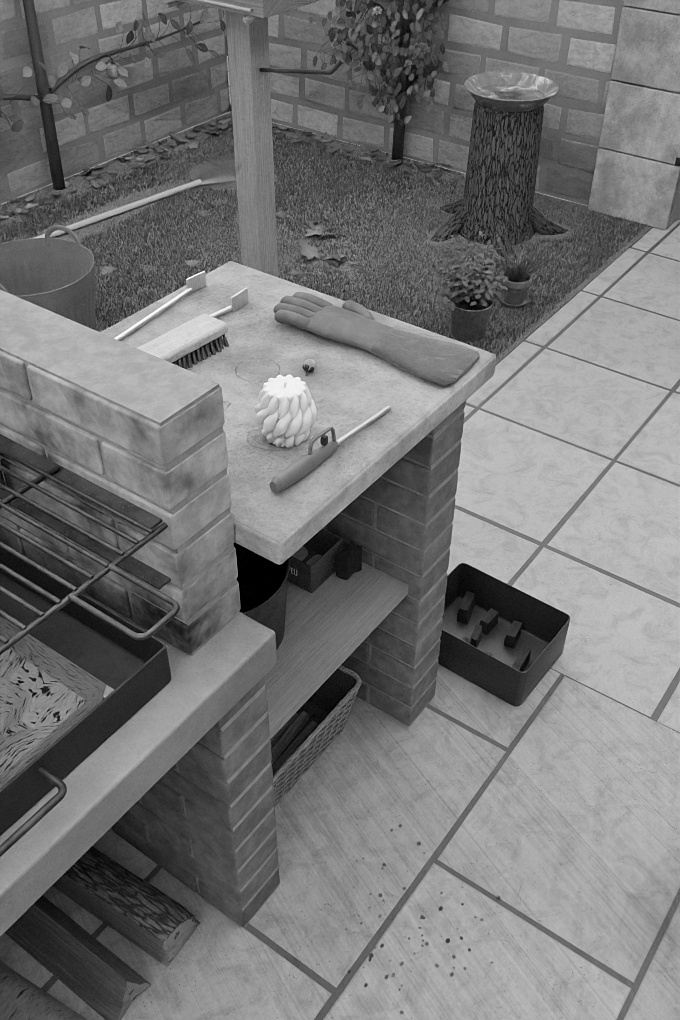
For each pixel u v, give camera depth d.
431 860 1.899
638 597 2.453
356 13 4.472
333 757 2.078
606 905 1.831
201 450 1.174
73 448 1.225
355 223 4.133
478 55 4.235
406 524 1.786
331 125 4.879
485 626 2.329
